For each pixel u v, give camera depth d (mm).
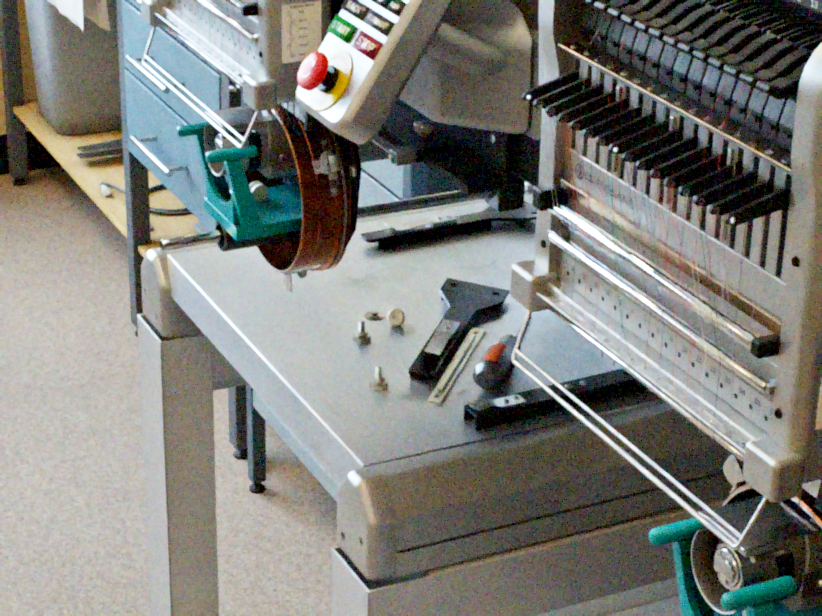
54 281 4033
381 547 1647
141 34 3420
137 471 3312
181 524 2196
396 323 1920
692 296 1057
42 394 3566
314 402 1772
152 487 2218
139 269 3729
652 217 1110
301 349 1873
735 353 1056
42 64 4258
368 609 1660
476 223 2151
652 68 1089
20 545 3088
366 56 1434
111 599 2952
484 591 1711
